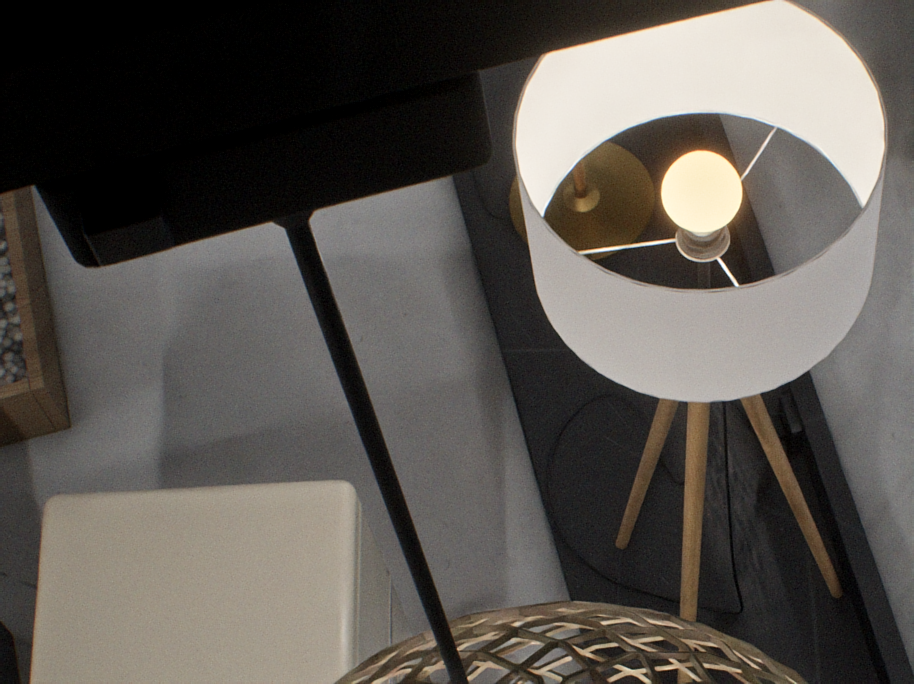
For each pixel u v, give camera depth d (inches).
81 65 12.80
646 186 148.76
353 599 104.42
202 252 150.53
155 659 102.67
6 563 140.99
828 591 136.99
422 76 13.92
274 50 13.23
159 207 14.30
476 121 14.72
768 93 93.61
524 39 13.88
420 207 151.75
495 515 141.99
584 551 138.31
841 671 134.80
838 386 145.56
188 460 143.90
